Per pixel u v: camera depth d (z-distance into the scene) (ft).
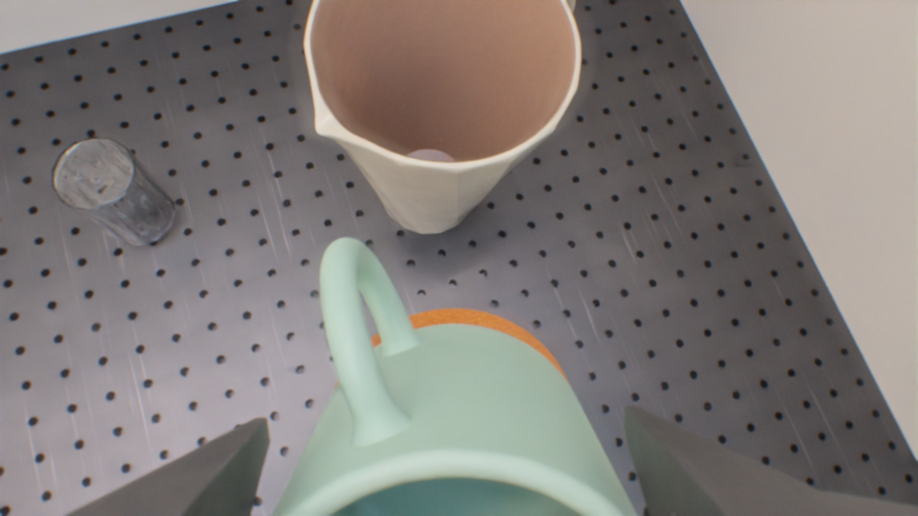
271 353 1.474
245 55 1.689
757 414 1.550
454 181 1.031
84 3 1.562
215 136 1.614
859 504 0.288
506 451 0.362
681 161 1.731
